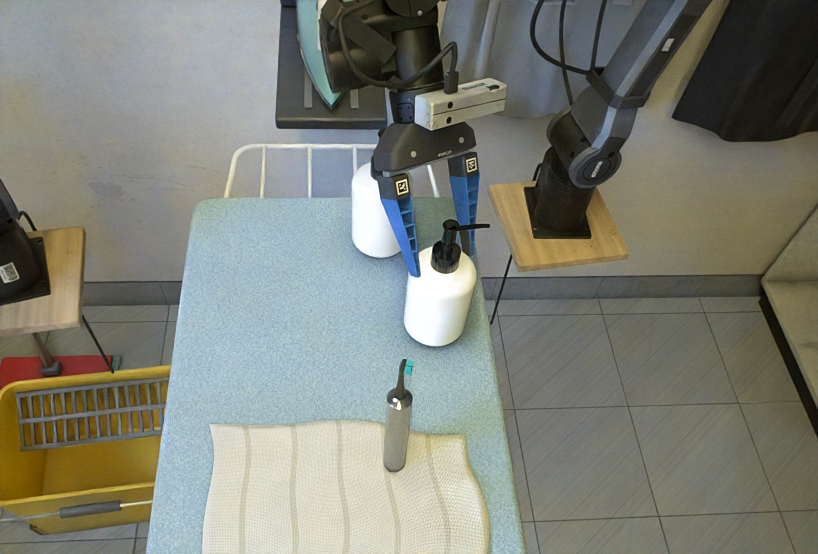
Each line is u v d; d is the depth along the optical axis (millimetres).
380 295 870
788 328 1851
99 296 1866
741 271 1964
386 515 712
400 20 618
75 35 1251
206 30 1258
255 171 1544
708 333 1975
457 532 707
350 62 608
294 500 715
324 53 652
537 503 1663
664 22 694
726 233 1821
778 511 1690
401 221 698
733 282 1992
